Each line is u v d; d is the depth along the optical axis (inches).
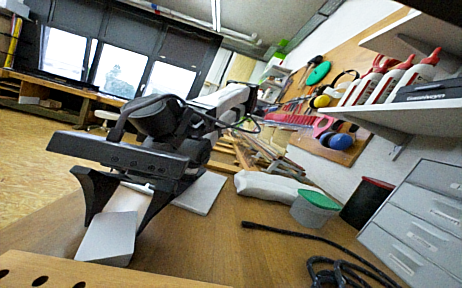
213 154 30.77
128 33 118.32
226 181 19.60
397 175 18.93
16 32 108.31
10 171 50.55
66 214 8.85
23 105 103.58
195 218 11.46
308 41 74.19
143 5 102.96
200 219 11.50
